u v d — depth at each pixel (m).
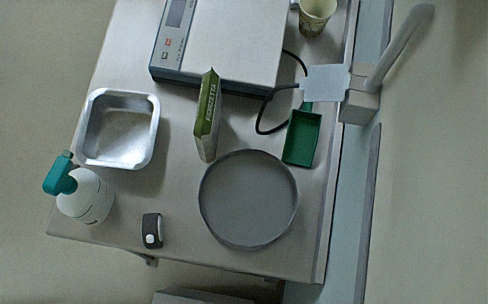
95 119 1.047
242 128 1.085
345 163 0.946
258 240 0.966
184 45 1.067
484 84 0.383
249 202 0.990
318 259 0.941
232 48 1.037
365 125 0.806
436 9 0.542
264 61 1.029
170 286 1.764
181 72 1.021
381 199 0.631
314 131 1.084
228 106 1.100
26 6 2.198
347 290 0.733
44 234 1.884
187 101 1.102
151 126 1.012
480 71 0.395
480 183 0.360
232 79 1.014
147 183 1.040
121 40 1.146
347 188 0.879
